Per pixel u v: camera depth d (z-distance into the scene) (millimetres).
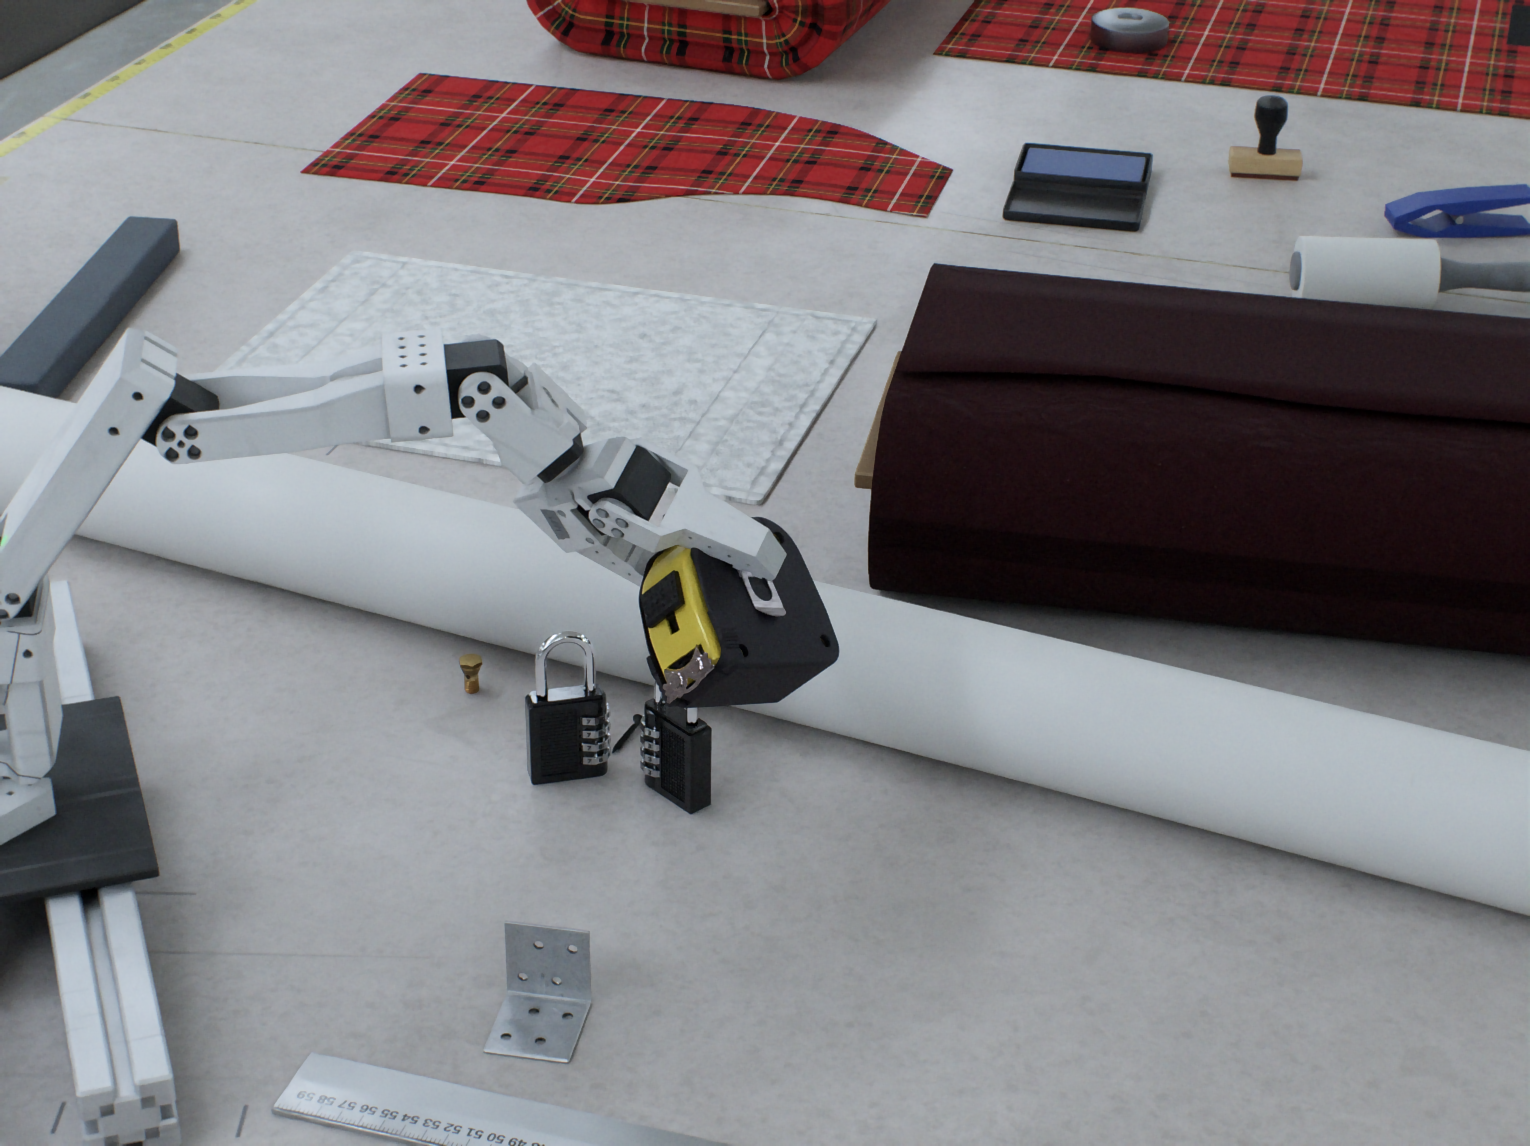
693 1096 1131
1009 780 1354
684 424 1713
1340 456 1425
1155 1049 1164
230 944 1221
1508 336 1552
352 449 1681
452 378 1152
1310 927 1246
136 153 2158
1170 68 2397
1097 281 1629
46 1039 1158
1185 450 1434
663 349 1818
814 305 1900
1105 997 1197
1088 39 2471
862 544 1578
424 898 1255
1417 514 1404
